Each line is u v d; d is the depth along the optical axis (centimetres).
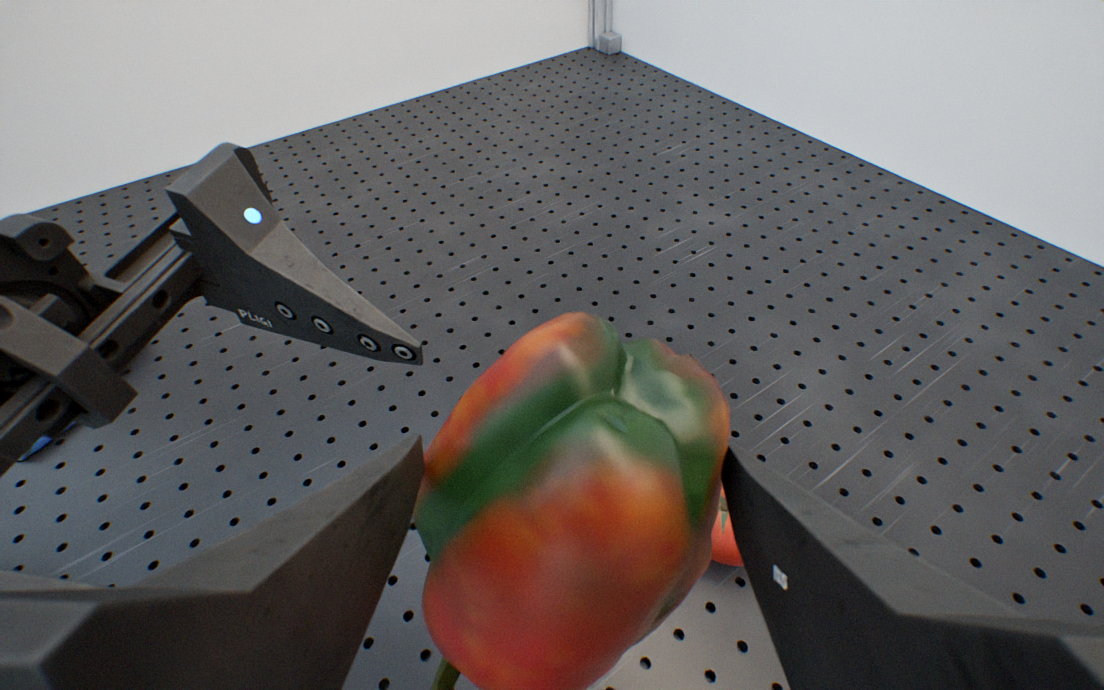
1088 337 43.9
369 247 56.2
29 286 14.0
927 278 49.5
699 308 48.0
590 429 9.7
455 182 64.4
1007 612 6.7
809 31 62.6
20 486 38.8
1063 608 30.4
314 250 56.2
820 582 8.3
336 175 66.6
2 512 37.0
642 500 9.3
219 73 65.8
